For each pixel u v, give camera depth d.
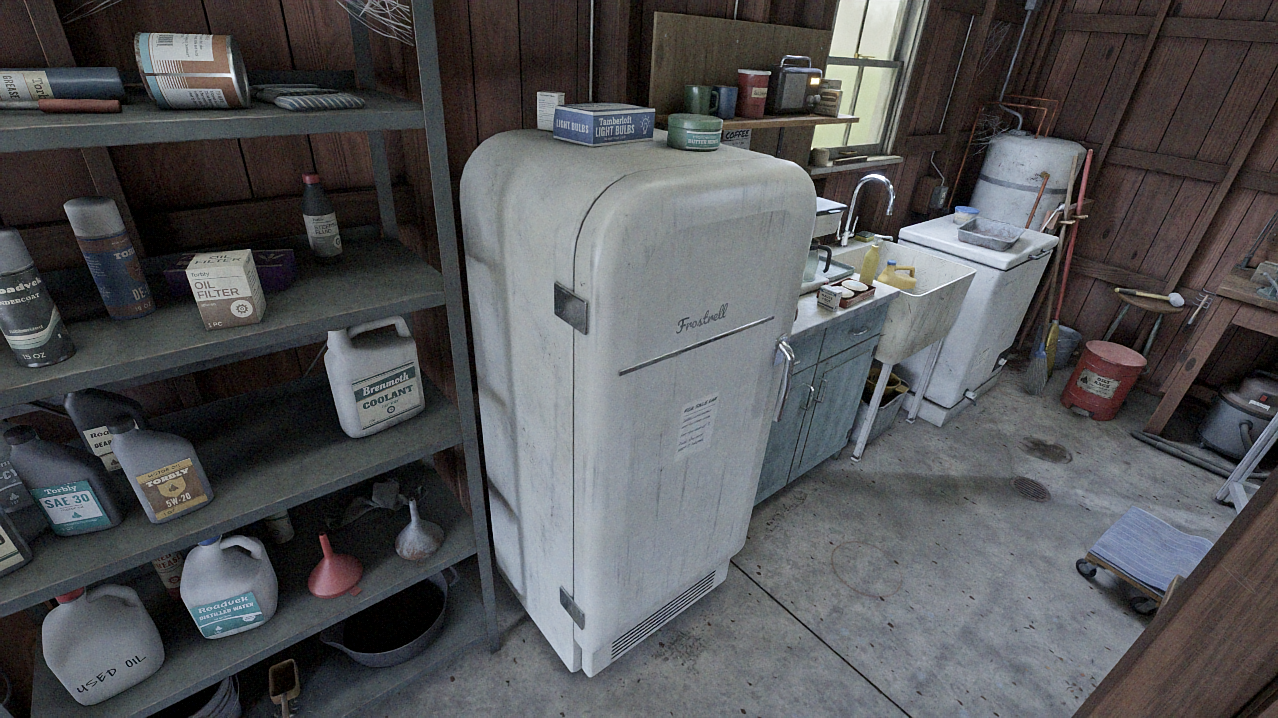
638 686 1.708
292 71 1.134
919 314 2.341
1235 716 0.570
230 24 1.118
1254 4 2.736
